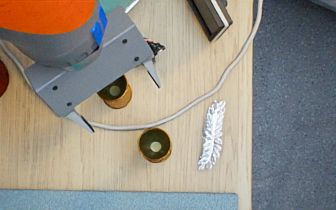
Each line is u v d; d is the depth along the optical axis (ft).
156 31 3.977
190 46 3.968
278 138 6.740
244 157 3.910
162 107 3.937
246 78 3.950
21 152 3.918
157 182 3.899
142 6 3.990
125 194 3.855
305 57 6.810
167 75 3.954
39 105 3.942
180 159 3.910
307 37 6.828
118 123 3.930
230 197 3.851
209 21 3.821
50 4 2.507
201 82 3.949
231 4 3.989
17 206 3.852
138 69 3.958
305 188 6.695
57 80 3.005
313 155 6.723
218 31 3.733
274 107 6.767
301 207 6.678
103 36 3.017
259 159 6.722
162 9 3.988
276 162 6.719
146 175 3.903
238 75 3.952
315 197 6.686
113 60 3.077
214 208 3.846
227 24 3.655
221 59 3.960
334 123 6.750
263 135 6.743
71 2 2.588
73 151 3.917
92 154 3.915
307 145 6.732
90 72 3.062
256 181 6.703
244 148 3.914
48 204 3.852
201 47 3.967
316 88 6.782
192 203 3.849
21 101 3.945
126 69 3.151
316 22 6.841
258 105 6.770
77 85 3.079
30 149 3.920
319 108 6.764
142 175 3.903
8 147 3.921
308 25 6.838
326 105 6.766
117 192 3.860
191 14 3.985
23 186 3.901
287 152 6.727
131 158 3.912
